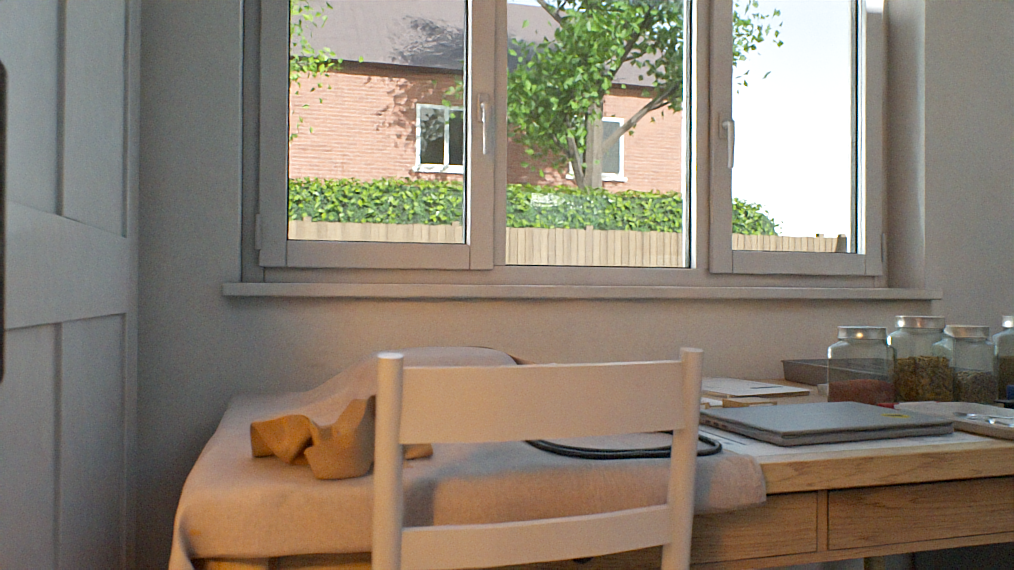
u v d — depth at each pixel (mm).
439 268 1904
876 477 1037
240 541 805
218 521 803
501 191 1970
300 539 824
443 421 782
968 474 1079
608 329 1903
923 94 2173
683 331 1959
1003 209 2245
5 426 854
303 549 825
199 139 1647
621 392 836
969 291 2209
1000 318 2240
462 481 878
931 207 2174
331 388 1366
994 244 2235
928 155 2172
